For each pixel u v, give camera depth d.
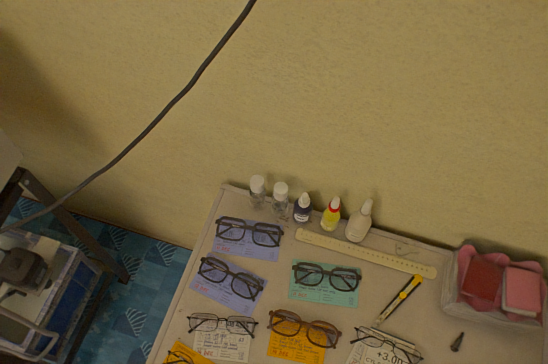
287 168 0.957
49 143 1.249
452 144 0.726
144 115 0.954
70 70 0.893
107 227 1.712
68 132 1.147
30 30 0.820
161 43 0.737
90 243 1.296
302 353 0.905
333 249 0.994
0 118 1.207
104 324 1.562
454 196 0.851
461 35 0.549
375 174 0.871
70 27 0.776
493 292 0.882
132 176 1.266
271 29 0.637
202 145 0.987
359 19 0.576
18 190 0.956
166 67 0.788
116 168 1.252
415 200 0.907
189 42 0.714
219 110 0.850
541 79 0.568
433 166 0.792
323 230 1.016
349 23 0.586
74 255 1.314
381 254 0.990
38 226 1.713
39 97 1.033
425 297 0.954
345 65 0.651
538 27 0.510
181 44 0.724
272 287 0.962
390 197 0.927
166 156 1.089
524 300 0.875
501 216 0.860
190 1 0.639
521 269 0.904
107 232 1.704
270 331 0.924
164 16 0.681
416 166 0.807
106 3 0.697
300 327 0.908
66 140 1.195
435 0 0.521
